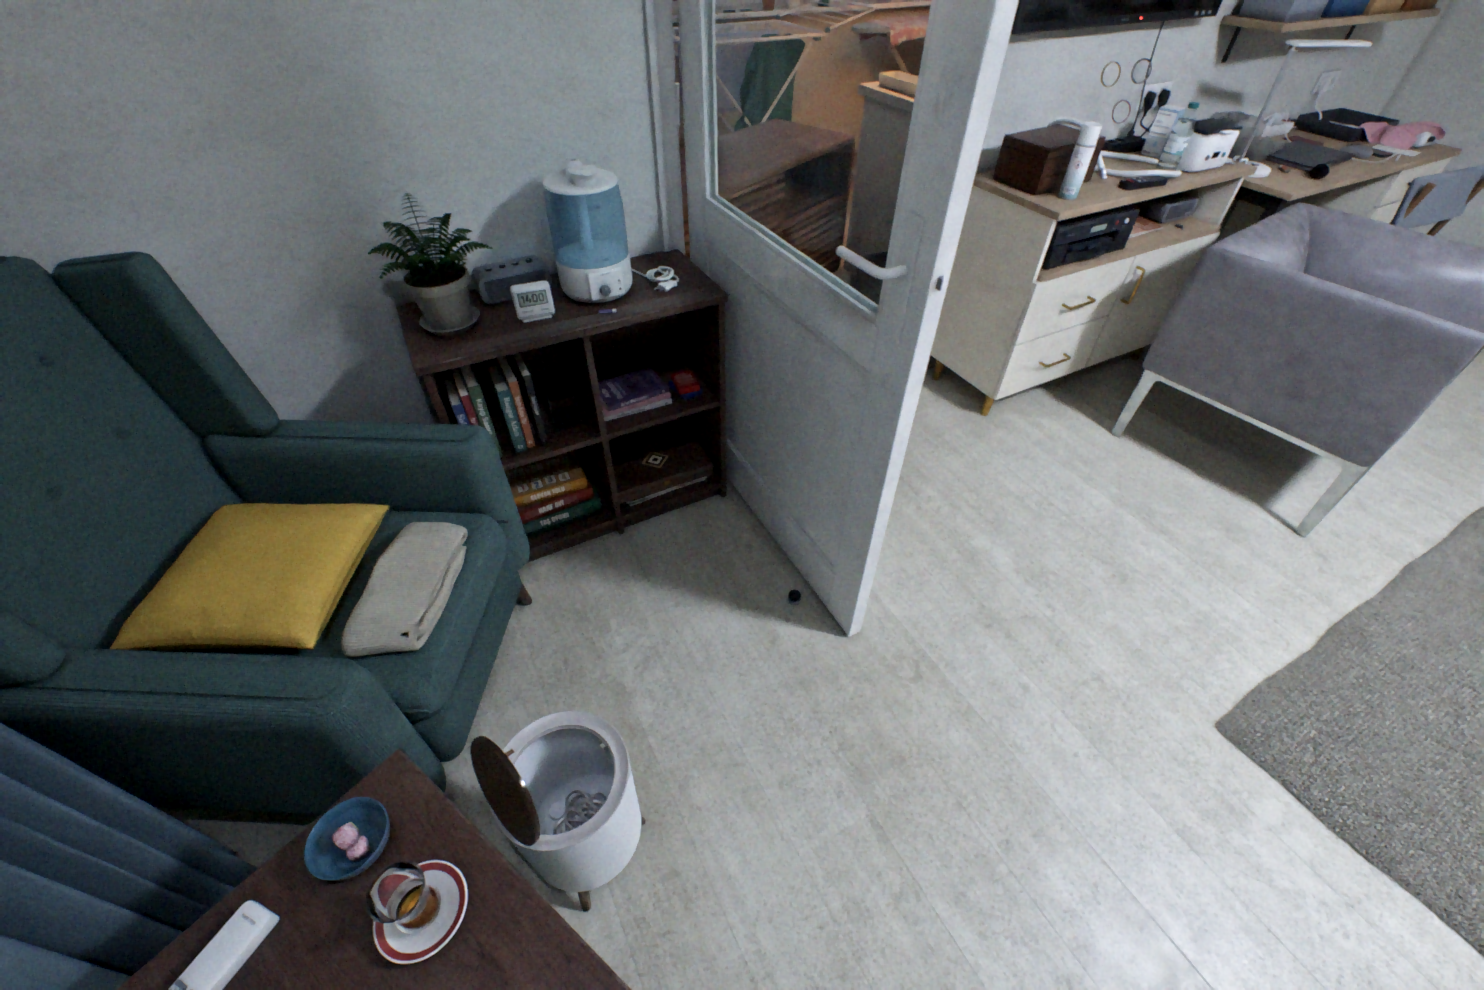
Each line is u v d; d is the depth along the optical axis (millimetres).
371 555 1372
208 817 1395
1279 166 2382
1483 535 2021
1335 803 1421
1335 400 1794
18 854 828
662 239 1788
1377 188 2579
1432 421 2474
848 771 1477
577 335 1492
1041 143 1924
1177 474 2238
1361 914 1271
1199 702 1606
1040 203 1933
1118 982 1191
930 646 1723
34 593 1091
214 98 1188
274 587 1182
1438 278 1919
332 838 824
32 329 1118
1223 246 1903
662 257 1776
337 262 1451
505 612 1529
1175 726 1560
